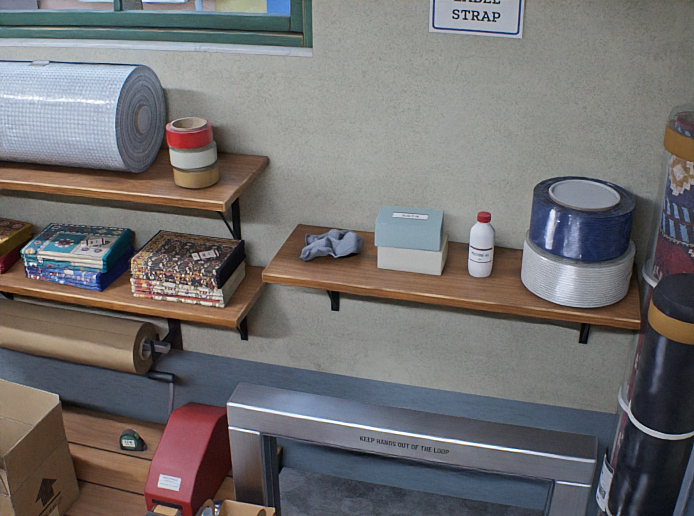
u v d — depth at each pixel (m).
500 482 2.438
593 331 2.132
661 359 1.714
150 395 2.644
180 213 2.297
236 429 1.929
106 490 2.401
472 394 2.319
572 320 1.820
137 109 1.986
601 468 2.323
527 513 2.315
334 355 2.380
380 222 1.934
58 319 2.389
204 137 1.914
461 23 1.860
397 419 1.845
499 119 1.944
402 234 1.934
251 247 2.287
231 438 1.946
